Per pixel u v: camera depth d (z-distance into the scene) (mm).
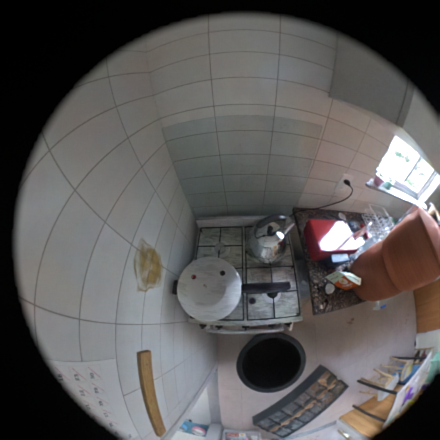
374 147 329
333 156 433
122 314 205
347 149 387
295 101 264
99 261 167
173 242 507
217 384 865
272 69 169
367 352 880
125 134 176
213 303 375
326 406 533
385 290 316
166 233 452
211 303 375
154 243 376
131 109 152
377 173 480
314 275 546
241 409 697
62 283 72
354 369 804
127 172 227
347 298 485
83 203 121
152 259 361
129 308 234
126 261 250
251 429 509
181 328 491
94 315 127
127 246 256
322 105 254
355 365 830
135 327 235
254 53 117
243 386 862
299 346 735
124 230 245
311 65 126
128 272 253
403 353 635
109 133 128
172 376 308
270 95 256
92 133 85
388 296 316
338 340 1041
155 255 379
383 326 1001
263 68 168
